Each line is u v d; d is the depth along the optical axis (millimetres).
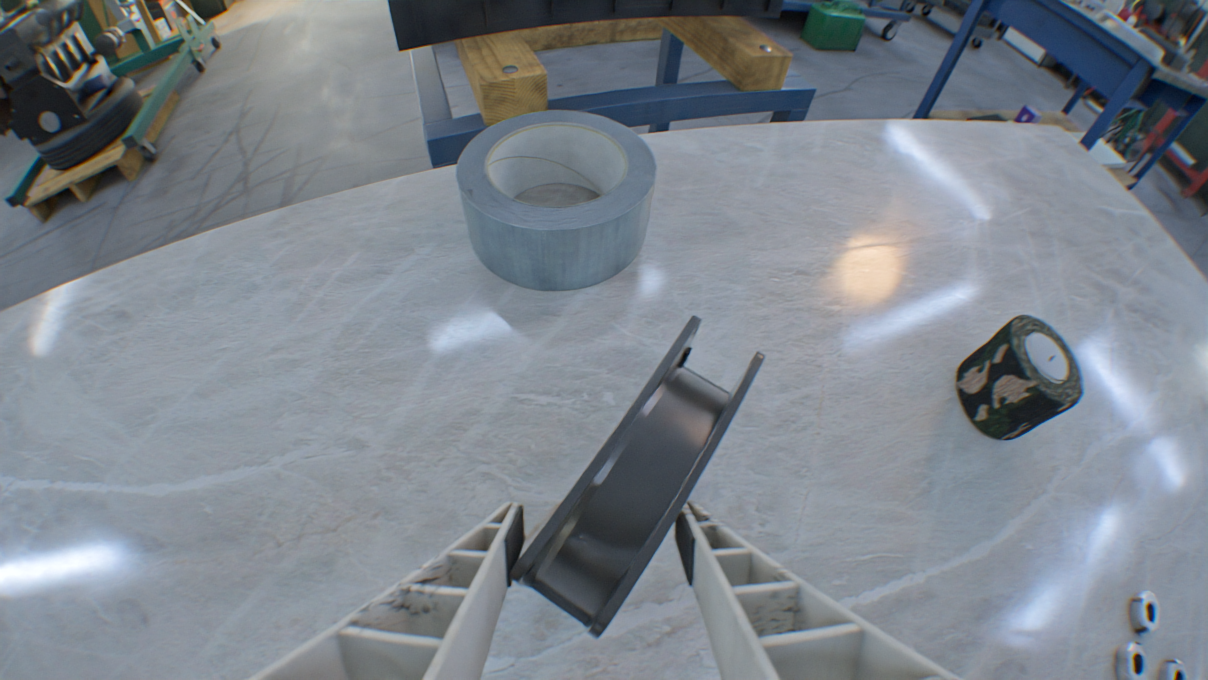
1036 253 307
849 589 173
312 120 1626
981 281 282
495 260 249
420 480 195
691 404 127
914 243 297
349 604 163
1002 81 2503
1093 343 256
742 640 60
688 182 315
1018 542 179
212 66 2052
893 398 227
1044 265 300
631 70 1872
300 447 199
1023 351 187
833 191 322
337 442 202
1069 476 198
